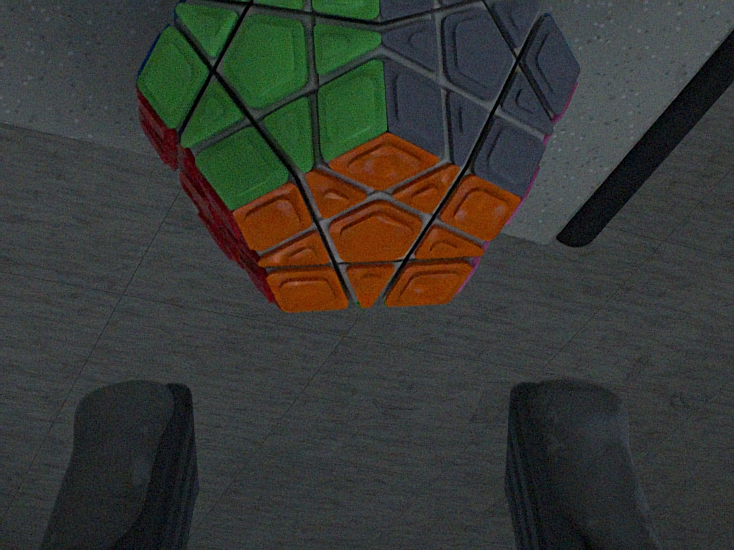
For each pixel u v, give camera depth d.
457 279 0.260
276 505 2.230
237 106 0.240
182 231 1.676
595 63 0.320
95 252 1.687
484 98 0.243
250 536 2.303
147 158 1.570
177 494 0.154
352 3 0.231
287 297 0.258
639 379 2.064
